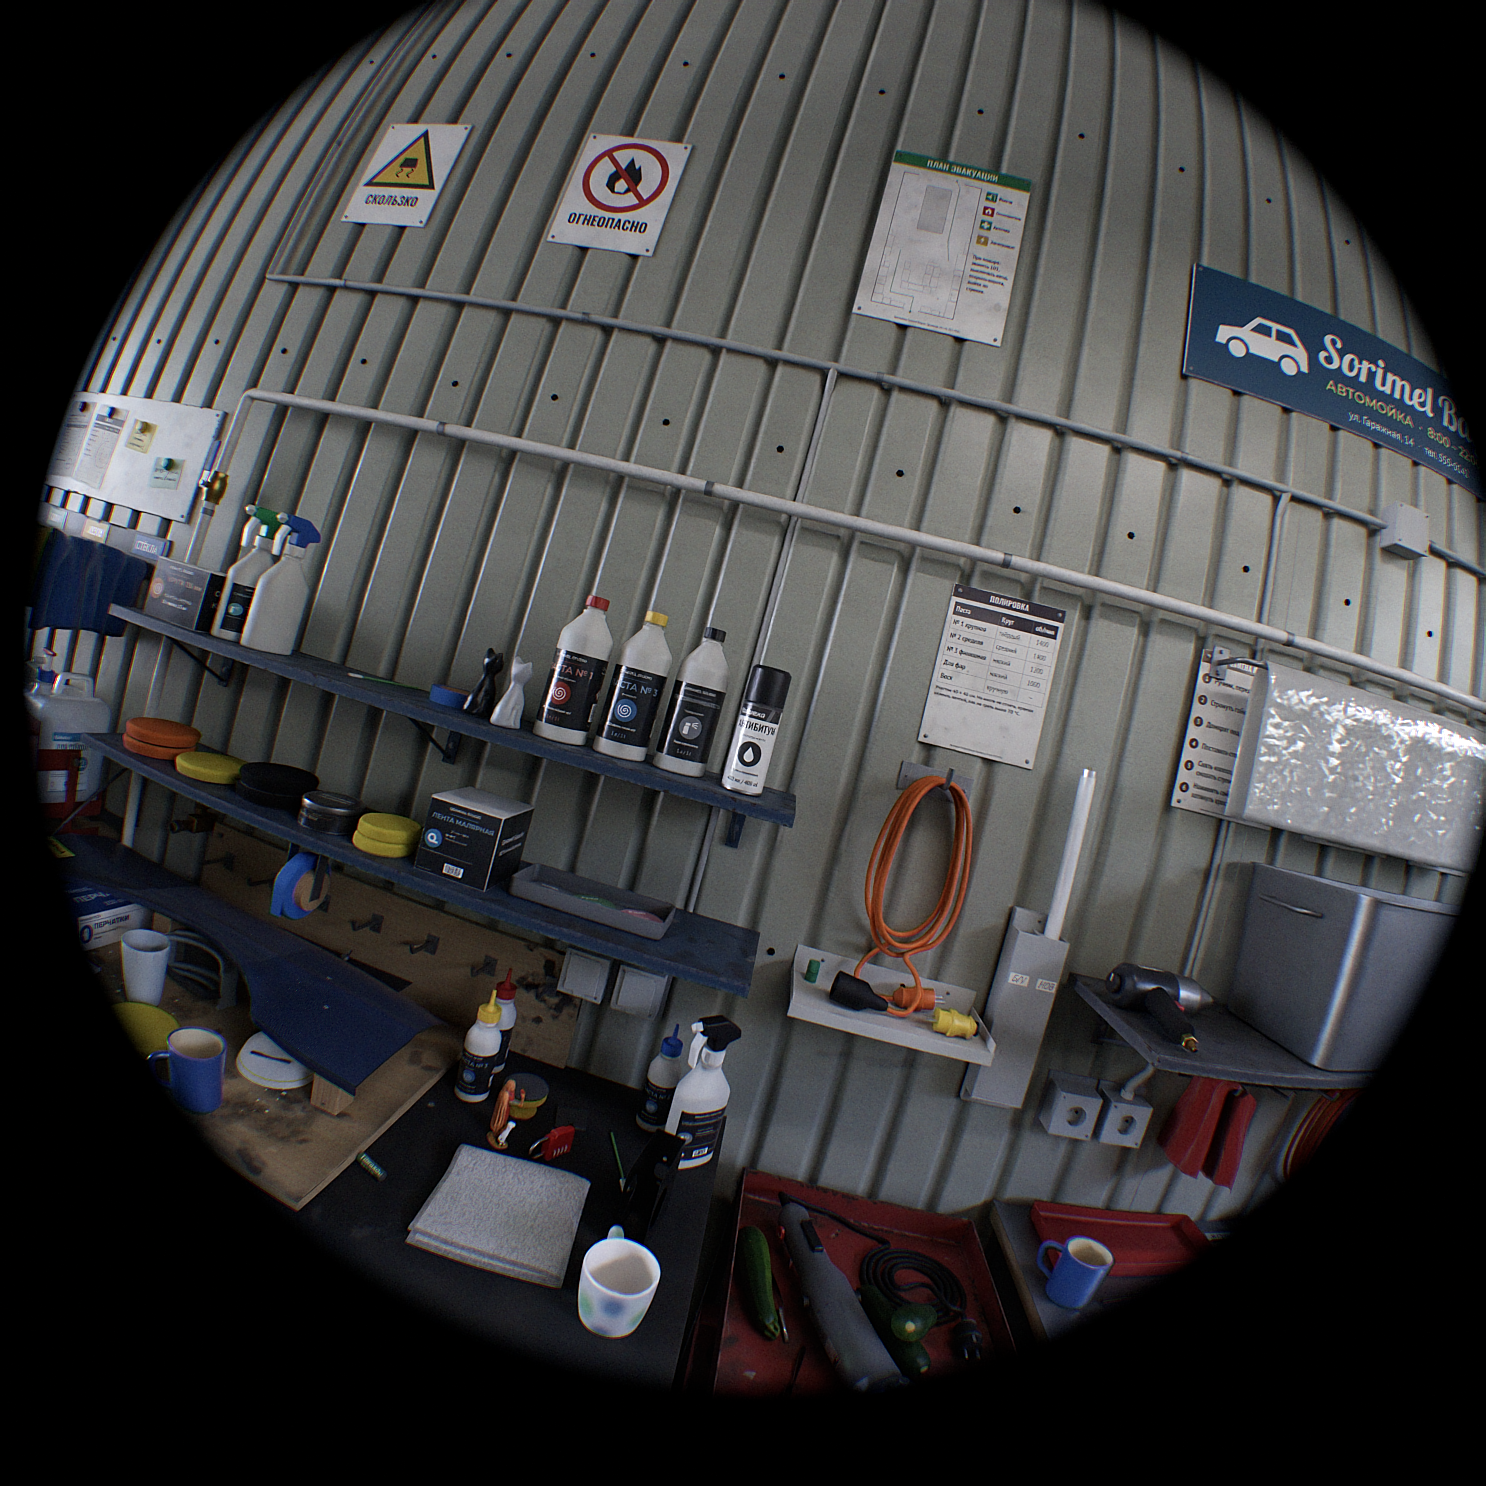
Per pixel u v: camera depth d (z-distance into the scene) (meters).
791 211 1.261
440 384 1.268
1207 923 1.091
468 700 1.025
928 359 1.215
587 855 1.162
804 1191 1.028
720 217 1.269
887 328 1.225
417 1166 0.772
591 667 1.013
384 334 1.289
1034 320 1.211
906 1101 1.092
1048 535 1.175
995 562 1.125
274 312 1.315
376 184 1.329
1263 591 1.149
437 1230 0.662
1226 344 1.179
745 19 1.324
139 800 1.220
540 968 1.129
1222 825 1.109
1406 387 1.149
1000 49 1.281
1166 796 1.125
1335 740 1.008
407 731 1.203
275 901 0.927
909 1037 0.958
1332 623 1.124
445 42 1.375
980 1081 1.035
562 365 1.256
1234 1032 0.913
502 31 1.370
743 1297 0.801
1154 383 1.186
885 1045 1.102
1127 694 1.146
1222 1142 0.946
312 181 1.364
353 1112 0.804
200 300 1.339
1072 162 1.242
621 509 1.220
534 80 1.338
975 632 1.157
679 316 1.252
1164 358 1.190
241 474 1.280
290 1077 0.802
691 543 1.205
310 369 1.293
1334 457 1.161
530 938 1.154
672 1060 1.025
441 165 1.322
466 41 1.384
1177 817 1.110
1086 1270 0.781
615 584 1.207
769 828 1.159
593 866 1.160
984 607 1.161
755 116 1.291
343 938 1.154
